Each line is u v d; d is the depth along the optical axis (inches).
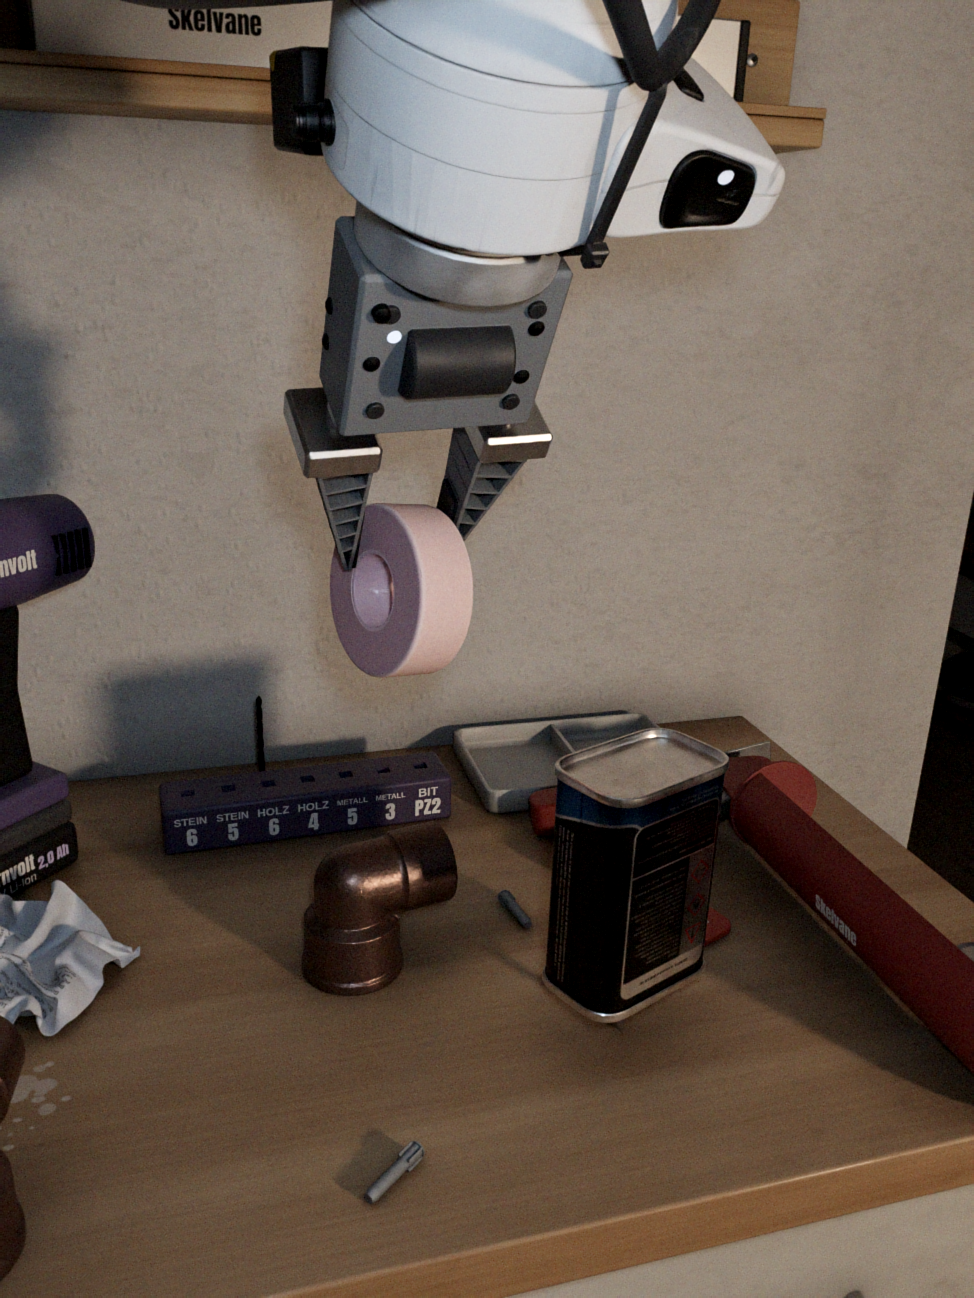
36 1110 17.92
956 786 106.47
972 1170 18.25
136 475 26.58
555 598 30.90
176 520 27.22
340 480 15.47
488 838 26.55
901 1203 19.11
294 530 28.13
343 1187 16.65
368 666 17.21
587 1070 19.17
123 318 25.30
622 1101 18.49
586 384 28.98
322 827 26.34
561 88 10.15
